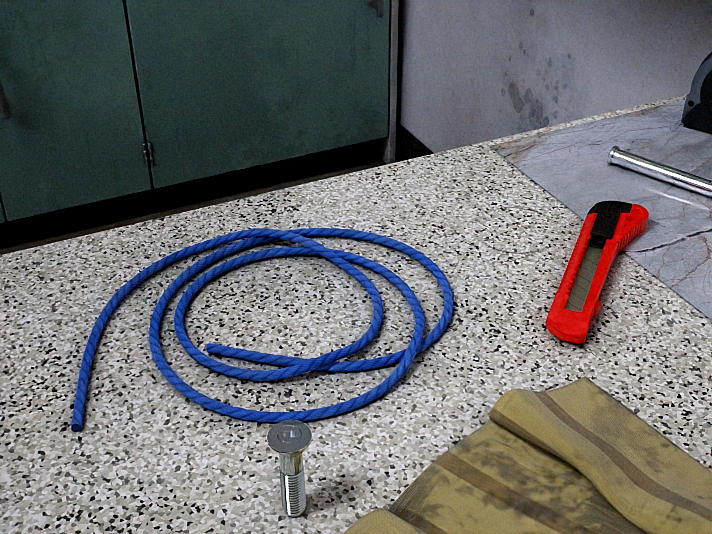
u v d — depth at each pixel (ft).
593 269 2.010
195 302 1.974
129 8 5.931
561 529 1.470
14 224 6.551
